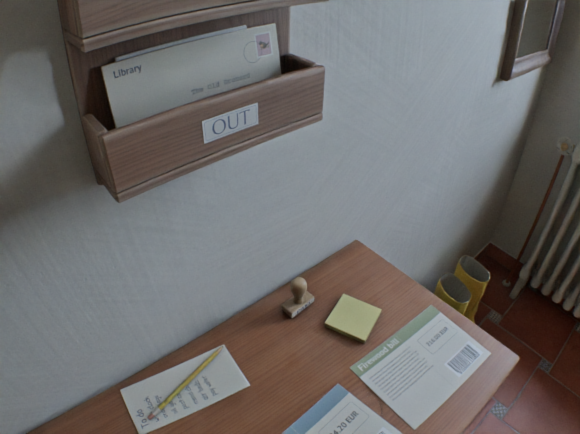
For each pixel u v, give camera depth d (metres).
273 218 0.701
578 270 1.554
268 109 0.469
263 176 0.634
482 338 0.694
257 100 0.451
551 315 1.640
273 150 0.620
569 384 1.360
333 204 0.801
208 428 0.568
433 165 1.021
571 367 1.420
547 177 1.535
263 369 0.652
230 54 0.462
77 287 0.499
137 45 0.392
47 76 0.352
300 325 0.722
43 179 0.402
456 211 1.320
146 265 0.564
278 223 0.717
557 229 1.580
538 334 1.566
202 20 0.357
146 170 0.402
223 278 0.692
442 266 1.524
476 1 0.787
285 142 0.628
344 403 0.605
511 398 1.345
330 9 0.548
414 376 0.639
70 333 0.525
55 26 0.331
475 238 1.672
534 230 1.679
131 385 0.613
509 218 1.766
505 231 1.809
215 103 0.417
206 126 0.424
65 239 0.456
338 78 0.633
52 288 0.472
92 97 0.388
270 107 0.469
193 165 0.439
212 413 0.588
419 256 1.283
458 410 0.587
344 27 0.584
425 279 1.455
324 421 0.581
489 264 1.896
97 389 0.615
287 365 0.659
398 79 0.739
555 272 1.504
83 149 0.419
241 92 0.432
